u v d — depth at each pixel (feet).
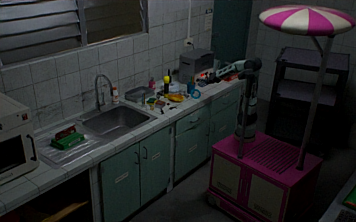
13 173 7.351
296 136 13.555
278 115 15.010
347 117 15.611
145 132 9.389
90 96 10.240
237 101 13.027
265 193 9.287
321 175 12.577
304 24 7.247
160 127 9.833
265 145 10.267
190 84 11.548
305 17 7.410
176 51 12.609
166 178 10.966
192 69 11.630
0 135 6.871
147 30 11.235
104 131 10.376
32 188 7.244
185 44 12.760
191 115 10.914
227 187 10.205
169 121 10.073
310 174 9.429
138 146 9.394
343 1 14.214
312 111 8.539
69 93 9.652
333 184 12.171
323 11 7.706
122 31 10.634
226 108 12.542
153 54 11.728
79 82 9.789
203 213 10.708
